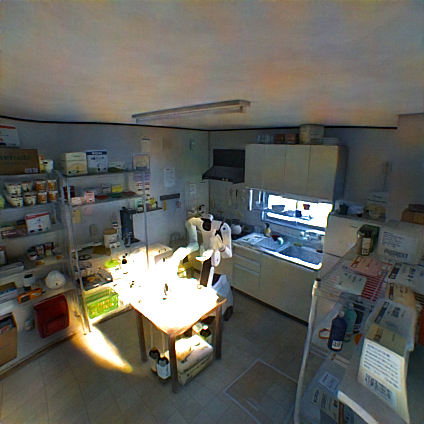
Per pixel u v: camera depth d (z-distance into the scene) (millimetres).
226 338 2793
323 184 2746
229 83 1071
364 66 741
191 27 534
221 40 610
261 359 2493
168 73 921
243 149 3525
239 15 477
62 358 2415
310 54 677
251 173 3364
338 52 644
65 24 545
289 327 2975
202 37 591
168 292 2393
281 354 2555
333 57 685
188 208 4173
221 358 2505
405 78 860
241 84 1084
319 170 2750
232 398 2049
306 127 2806
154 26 526
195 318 2073
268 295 3275
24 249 2519
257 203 3487
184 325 1986
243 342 2735
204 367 2374
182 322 2021
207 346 2408
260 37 583
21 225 2235
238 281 3599
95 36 577
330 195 2714
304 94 1241
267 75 929
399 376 461
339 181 2792
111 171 2770
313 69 818
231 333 2874
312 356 2510
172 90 1223
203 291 2465
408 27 550
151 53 699
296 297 2995
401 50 643
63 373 2272
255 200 3818
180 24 519
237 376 2282
